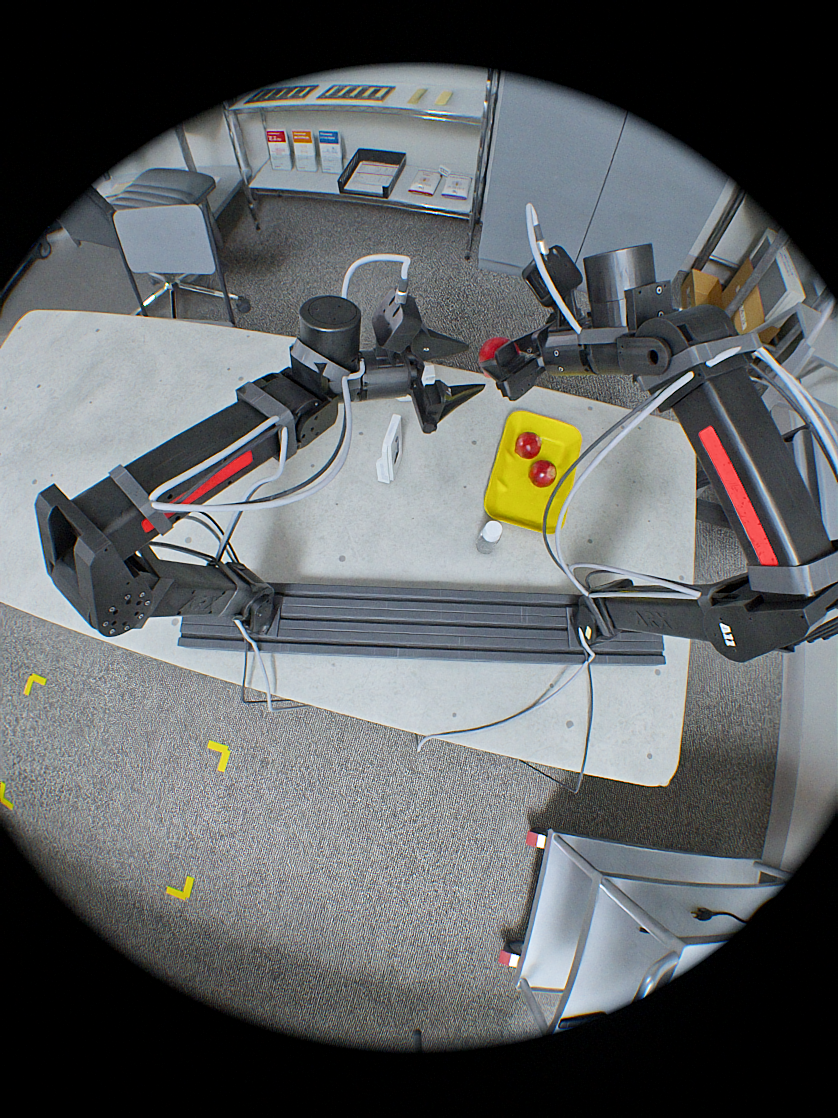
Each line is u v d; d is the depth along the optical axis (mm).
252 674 738
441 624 735
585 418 908
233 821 1303
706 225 1836
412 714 722
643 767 698
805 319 1128
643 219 1556
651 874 1113
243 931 1198
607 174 1437
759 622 323
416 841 1298
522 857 1285
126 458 865
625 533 828
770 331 1641
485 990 1153
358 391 479
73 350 960
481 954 1192
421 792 1344
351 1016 1118
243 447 391
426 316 1940
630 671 748
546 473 806
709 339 306
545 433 877
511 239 1812
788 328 1757
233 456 365
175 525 820
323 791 1340
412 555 808
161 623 761
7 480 848
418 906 1237
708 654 1487
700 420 324
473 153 1852
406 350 515
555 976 1026
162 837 1278
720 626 368
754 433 301
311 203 2211
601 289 357
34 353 961
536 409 912
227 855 1270
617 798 1340
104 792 1312
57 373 938
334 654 712
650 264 337
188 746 1370
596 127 1266
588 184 1493
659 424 909
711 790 1343
